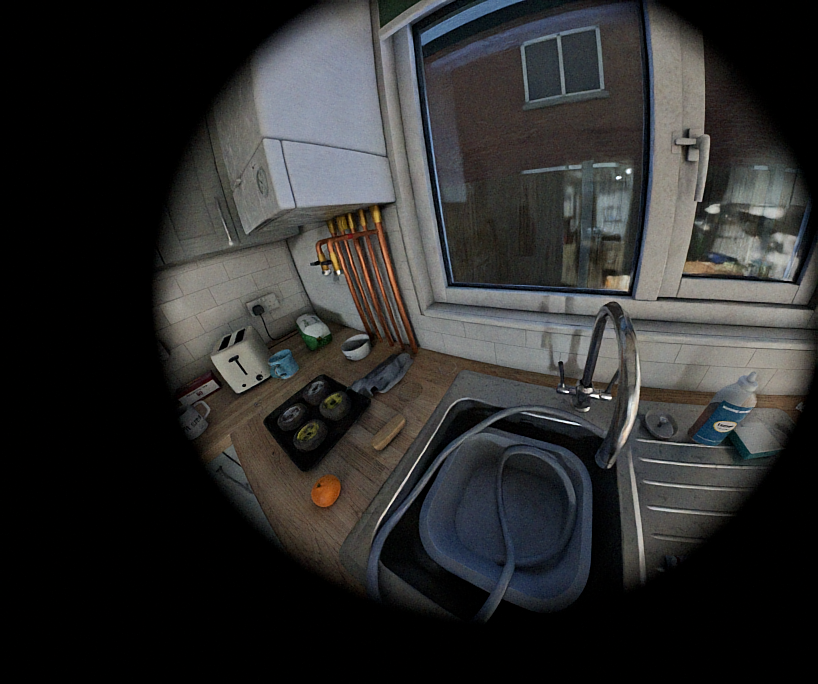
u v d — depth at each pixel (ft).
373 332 2.745
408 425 1.403
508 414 1.433
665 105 0.836
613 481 0.921
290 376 1.901
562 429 1.353
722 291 1.146
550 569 0.749
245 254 2.309
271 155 0.740
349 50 0.942
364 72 1.103
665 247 1.174
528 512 1.103
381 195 1.500
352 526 0.732
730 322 1.135
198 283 1.733
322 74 0.848
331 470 1.021
